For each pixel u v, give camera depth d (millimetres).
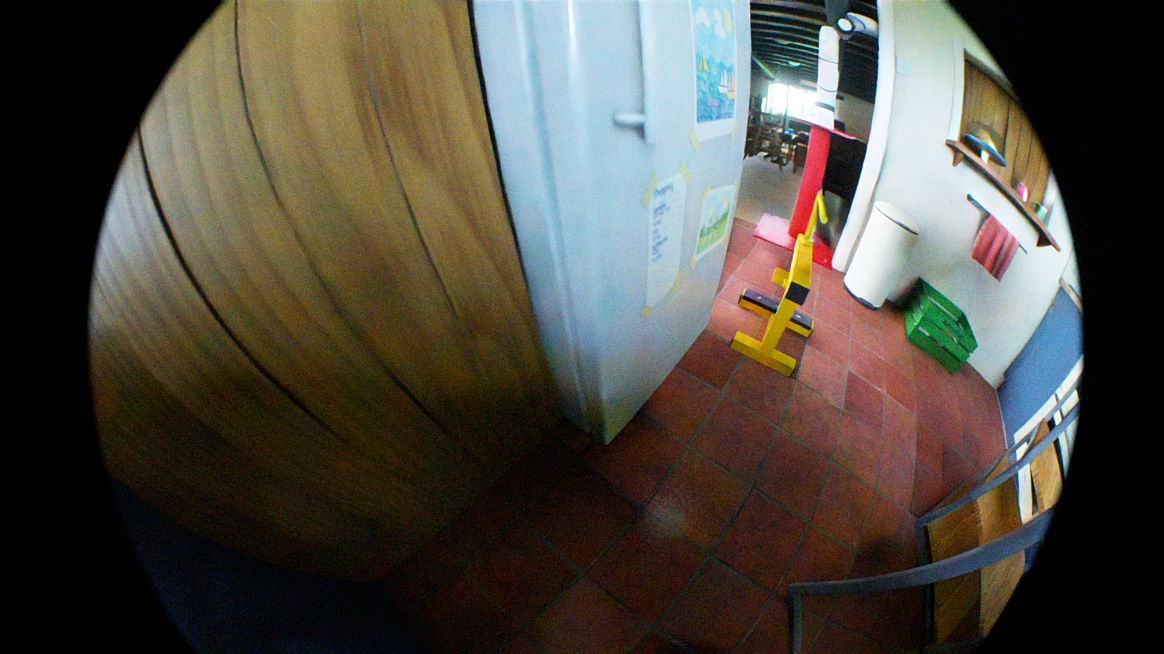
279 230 128
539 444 726
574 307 372
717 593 423
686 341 766
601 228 270
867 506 444
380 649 233
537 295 424
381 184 186
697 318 747
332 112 113
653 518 571
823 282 1102
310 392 205
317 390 211
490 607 438
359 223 188
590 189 235
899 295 918
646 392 686
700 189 399
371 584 400
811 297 1030
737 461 633
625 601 444
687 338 759
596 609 436
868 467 517
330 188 150
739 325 951
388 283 239
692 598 427
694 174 361
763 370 810
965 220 376
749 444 658
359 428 270
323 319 195
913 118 361
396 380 299
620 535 552
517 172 276
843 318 927
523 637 390
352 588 331
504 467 577
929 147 376
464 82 181
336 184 153
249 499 142
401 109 158
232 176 68
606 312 356
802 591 328
